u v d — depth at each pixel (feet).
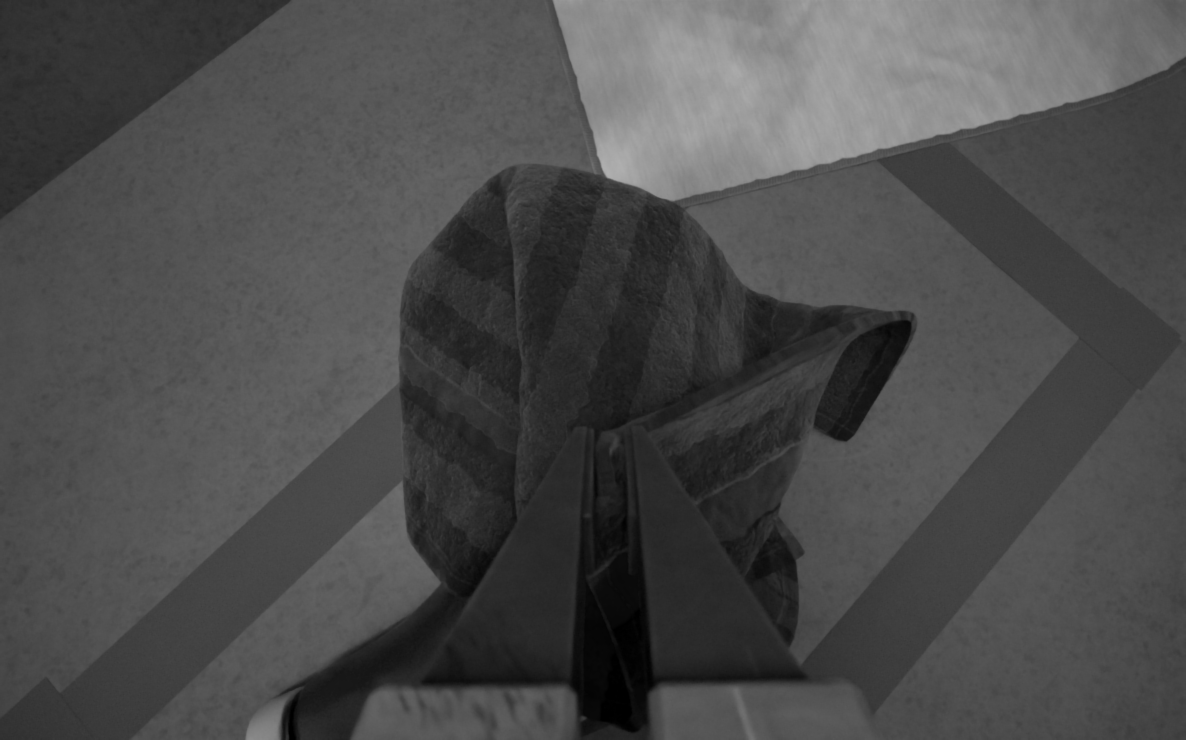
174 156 0.872
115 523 0.768
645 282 0.654
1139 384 0.830
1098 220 0.880
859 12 0.940
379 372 0.814
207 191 0.862
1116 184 0.892
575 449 0.392
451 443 0.688
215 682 0.732
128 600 0.749
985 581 0.774
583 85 0.904
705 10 0.935
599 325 0.614
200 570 0.757
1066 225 0.877
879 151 0.890
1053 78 0.923
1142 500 0.799
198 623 0.745
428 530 0.670
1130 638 0.763
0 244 0.840
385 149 0.881
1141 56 0.934
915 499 0.793
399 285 0.839
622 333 0.622
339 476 0.784
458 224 0.737
